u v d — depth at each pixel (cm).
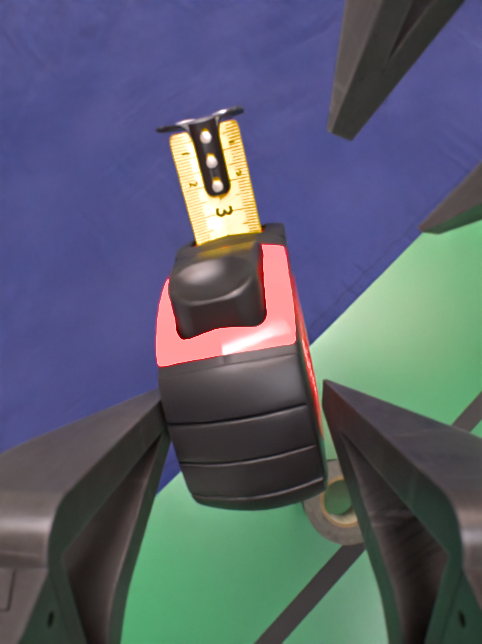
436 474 7.6
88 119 44.3
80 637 8.0
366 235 38.8
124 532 10.5
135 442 10.4
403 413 10.6
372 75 10.3
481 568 6.6
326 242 38.9
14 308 39.4
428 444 8.8
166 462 34.9
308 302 37.6
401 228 38.7
